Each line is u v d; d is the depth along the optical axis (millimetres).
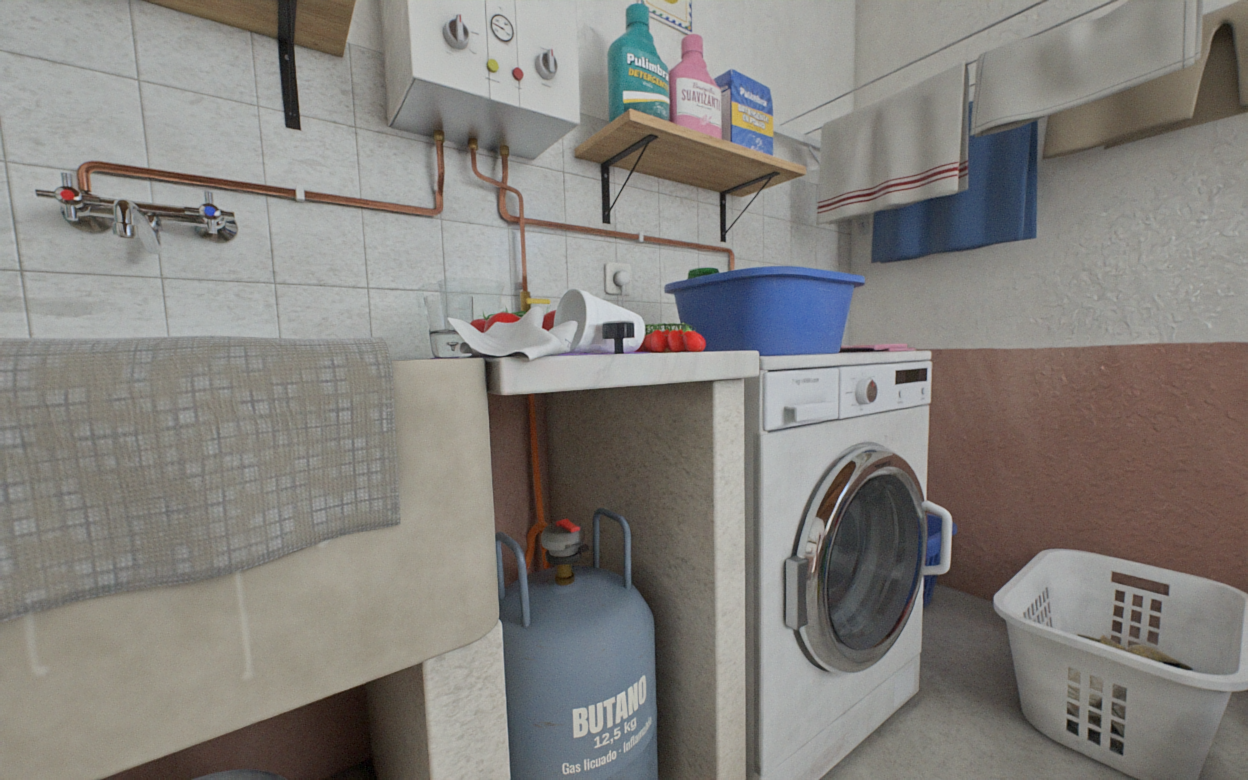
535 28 934
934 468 1801
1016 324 1570
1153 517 1355
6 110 710
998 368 1618
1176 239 1281
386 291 1013
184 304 834
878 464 948
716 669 802
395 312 1025
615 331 641
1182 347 1287
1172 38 990
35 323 739
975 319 1660
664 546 887
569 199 1243
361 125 968
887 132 1443
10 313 724
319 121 928
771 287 861
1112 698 987
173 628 383
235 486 375
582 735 709
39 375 324
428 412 483
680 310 1020
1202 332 1258
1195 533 1294
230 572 369
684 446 822
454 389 497
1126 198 1349
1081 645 993
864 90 1899
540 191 1196
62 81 739
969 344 1680
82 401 333
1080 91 1117
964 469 1722
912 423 1118
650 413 890
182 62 814
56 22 732
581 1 1227
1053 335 1498
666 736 928
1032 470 1566
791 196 1751
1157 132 1217
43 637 343
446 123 983
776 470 840
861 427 991
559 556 808
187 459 361
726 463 781
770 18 1630
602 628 741
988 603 1674
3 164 711
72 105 746
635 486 946
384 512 456
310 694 440
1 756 335
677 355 668
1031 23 1482
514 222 1163
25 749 341
